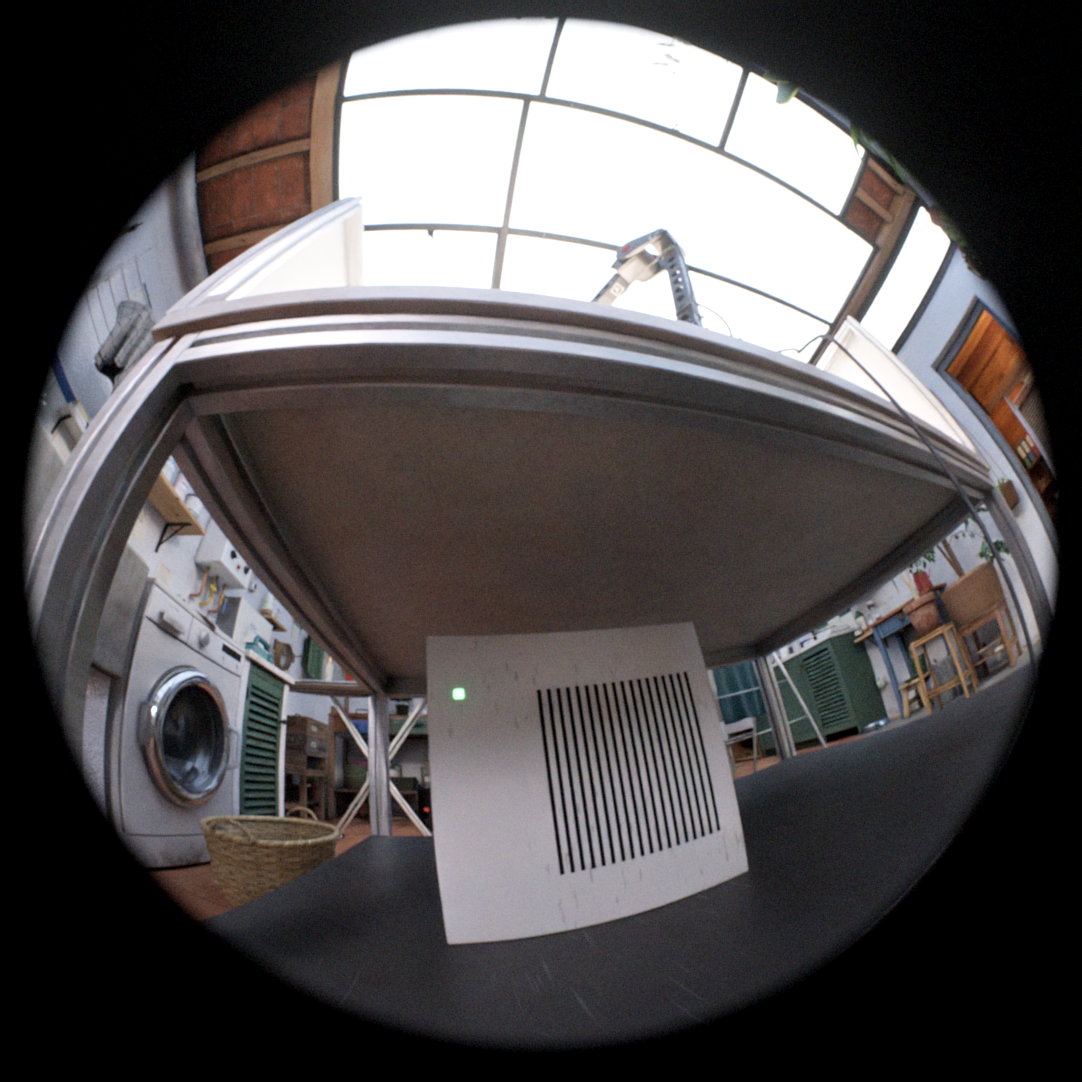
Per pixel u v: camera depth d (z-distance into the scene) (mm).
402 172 1152
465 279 1676
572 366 232
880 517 566
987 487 436
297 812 2242
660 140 1103
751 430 293
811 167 1072
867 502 513
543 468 379
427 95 832
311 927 192
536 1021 96
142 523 1113
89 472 109
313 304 207
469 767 310
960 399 1536
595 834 290
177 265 981
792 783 625
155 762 557
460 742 322
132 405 139
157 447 166
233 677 1108
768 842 338
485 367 225
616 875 268
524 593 613
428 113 930
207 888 447
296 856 585
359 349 199
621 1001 109
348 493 370
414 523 427
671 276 569
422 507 406
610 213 1437
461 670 362
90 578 109
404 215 1333
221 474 255
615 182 1300
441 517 425
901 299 1662
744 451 387
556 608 681
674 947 166
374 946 184
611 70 796
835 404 308
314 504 376
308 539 425
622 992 120
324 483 353
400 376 231
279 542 392
